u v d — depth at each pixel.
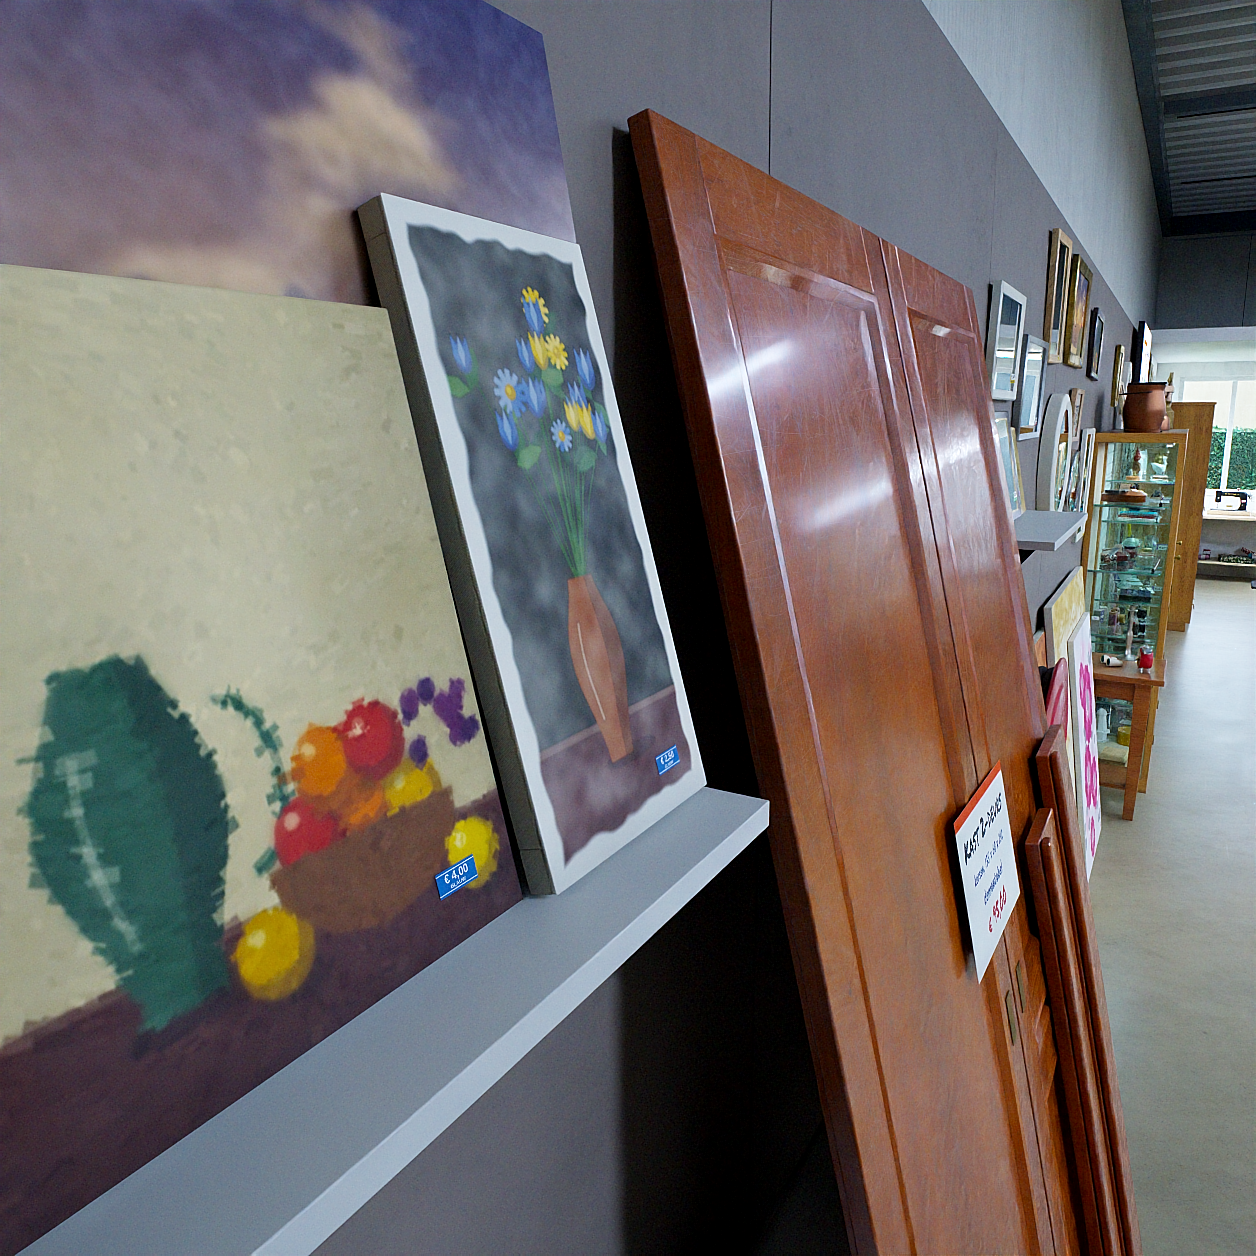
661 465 0.829
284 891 0.353
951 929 1.111
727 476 0.724
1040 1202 1.293
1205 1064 2.590
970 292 1.676
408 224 0.452
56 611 0.295
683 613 0.895
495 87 0.552
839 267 1.035
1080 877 1.630
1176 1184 2.177
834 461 0.966
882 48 1.230
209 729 0.335
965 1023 1.115
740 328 0.806
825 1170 1.152
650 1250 0.986
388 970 0.390
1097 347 4.014
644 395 0.791
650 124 0.695
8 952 0.271
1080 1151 1.496
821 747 0.809
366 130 0.461
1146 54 5.083
